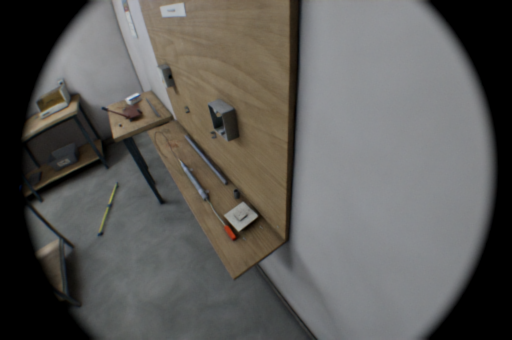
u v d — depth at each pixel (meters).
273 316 1.368
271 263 1.199
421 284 0.341
